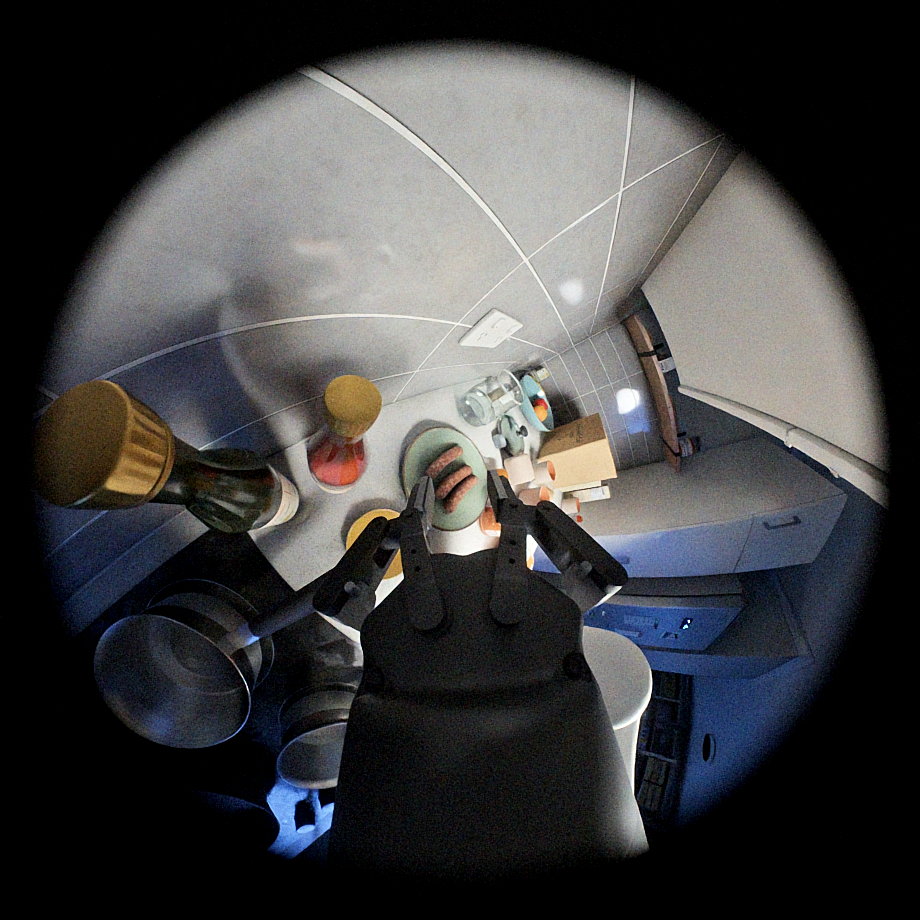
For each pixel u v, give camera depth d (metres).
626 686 0.052
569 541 0.068
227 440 0.094
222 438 0.087
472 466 0.425
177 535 0.072
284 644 0.118
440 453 0.374
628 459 0.906
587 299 0.229
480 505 0.400
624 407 0.795
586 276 0.148
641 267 0.131
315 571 0.185
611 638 0.091
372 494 0.272
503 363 0.509
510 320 0.209
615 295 0.237
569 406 1.012
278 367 0.086
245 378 0.070
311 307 0.066
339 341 0.108
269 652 0.100
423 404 0.385
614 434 0.905
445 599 0.055
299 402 0.139
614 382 0.770
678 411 0.592
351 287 0.070
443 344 0.214
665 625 0.453
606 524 0.729
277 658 0.103
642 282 0.188
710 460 0.481
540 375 0.935
